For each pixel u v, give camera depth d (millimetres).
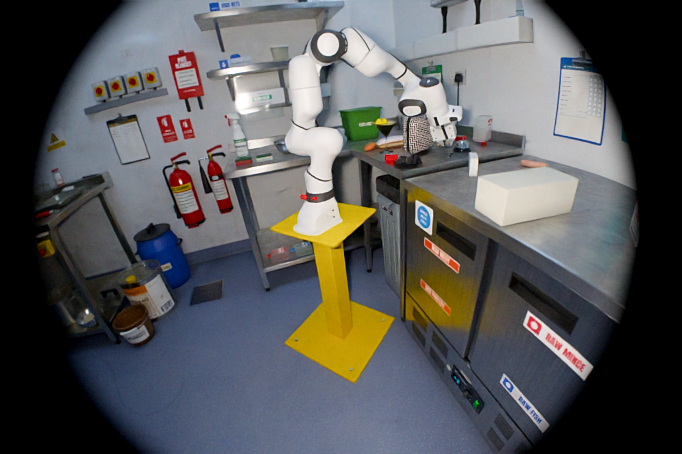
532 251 561
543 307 583
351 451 948
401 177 1073
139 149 1833
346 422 1055
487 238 708
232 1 1471
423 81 923
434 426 990
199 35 1666
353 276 1926
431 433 967
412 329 1344
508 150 1183
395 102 2267
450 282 928
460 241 874
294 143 1008
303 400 1163
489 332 773
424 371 1220
